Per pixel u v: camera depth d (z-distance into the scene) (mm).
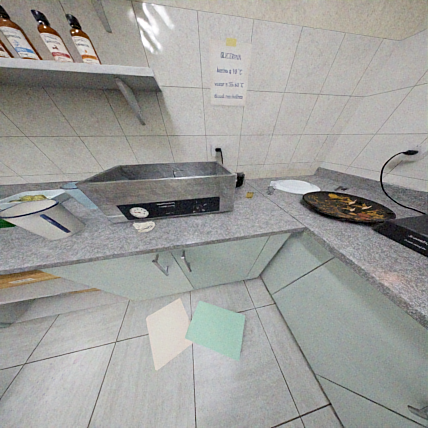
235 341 711
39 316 752
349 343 391
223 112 603
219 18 417
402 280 272
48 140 560
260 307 871
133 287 626
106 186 340
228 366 649
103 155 641
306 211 520
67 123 532
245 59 492
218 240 389
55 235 377
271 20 442
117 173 505
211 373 630
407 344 269
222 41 451
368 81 620
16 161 594
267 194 672
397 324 279
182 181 371
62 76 377
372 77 612
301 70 547
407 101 545
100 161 658
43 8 355
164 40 429
